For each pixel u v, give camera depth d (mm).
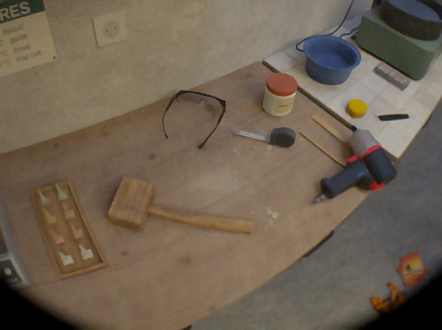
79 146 724
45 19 603
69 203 556
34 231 466
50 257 418
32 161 646
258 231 542
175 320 342
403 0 1150
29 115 667
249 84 997
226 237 529
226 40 978
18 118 649
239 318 811
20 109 645
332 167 691
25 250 412
